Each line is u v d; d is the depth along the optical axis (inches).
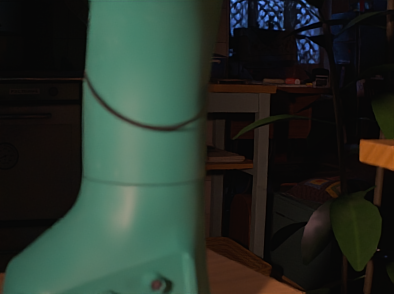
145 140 20.72
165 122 20.69
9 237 75.81
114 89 20.58
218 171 109.17
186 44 19.80
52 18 91.73
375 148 30.69
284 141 227.24
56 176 75.76
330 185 91.32
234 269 30.27
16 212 75.27
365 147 31.55
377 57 286.79
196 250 21.66
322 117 238.67
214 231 110.67
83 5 100.59
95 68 20.86
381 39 286.04
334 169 213.15
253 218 94.16
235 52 127.80
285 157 228.87
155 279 20.62
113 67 20.31
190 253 21.20
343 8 306.04
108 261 20.52
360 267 38.85
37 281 20.34
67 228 21.75
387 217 50.36
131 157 20.86
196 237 21.97
